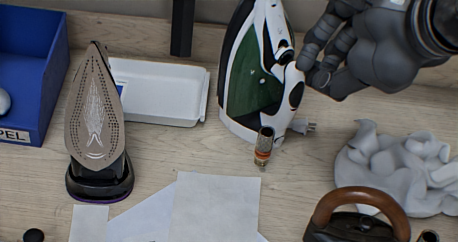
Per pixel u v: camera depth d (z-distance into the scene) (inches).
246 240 49.15
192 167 52.78
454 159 51.85
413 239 49.40
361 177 51.08
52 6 59.29
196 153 53.53
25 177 52.15
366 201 44.03
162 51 58.57
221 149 53.76
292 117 50.62
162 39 57.58
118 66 57.56
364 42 36.39
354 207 50.87
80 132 46.48
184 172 52.46
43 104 52.48
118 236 49.33
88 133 46.50
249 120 52.93
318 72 42.02
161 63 56.90
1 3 57.45
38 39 57.42
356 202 44.30
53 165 52.79
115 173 49.41
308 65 41.77
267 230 49.73
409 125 55.24
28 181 51.95
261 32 47.62
